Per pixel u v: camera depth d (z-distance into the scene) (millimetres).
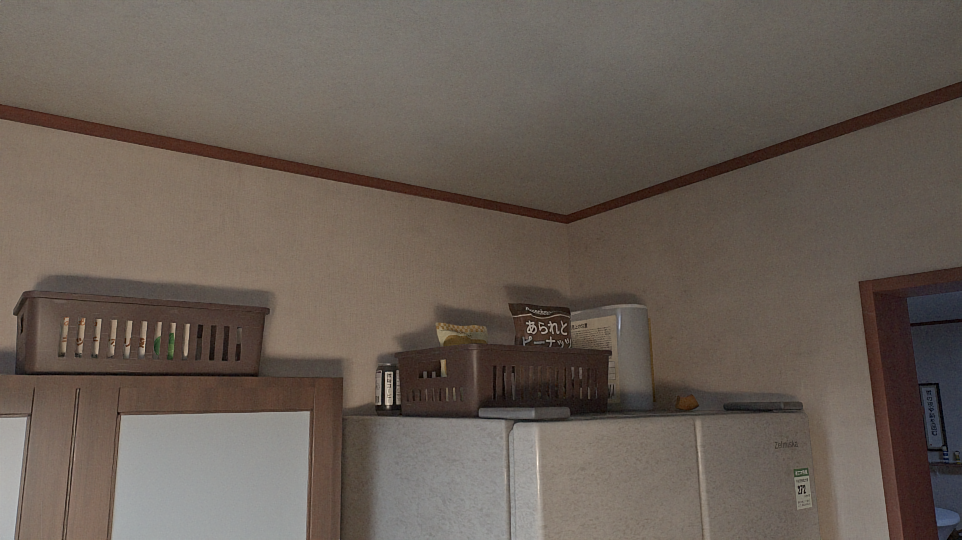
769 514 1158
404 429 1176
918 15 979
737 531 1101
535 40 1032
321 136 1390
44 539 893
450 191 1767
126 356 1072
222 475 1041
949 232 1187
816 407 1351
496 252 1841
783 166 1458
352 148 1458
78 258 1259
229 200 1440
